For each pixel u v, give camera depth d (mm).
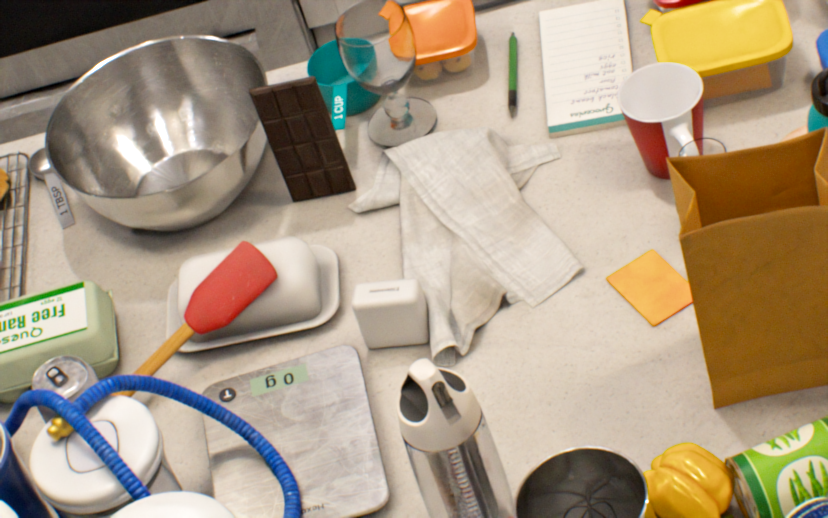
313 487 2101
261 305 2263
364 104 2498
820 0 2462
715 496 1921
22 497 2061
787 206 2026
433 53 2467
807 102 2348
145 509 1888
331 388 2188
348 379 2192
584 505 1956
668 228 2263
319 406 2175
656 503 1918
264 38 3890
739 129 2343
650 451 2058
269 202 2436
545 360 2172
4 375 2263
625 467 1895
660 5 2422
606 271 2240
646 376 2126
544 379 2155
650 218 2279
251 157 2371
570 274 2241
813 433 1933
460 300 2243
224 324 2240
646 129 2252
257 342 2284
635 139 2289
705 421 2068
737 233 1929
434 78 2522
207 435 2181
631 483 1908
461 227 2316
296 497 2078
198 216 2373
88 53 3849
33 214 2516
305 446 2141
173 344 2241
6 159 2601
